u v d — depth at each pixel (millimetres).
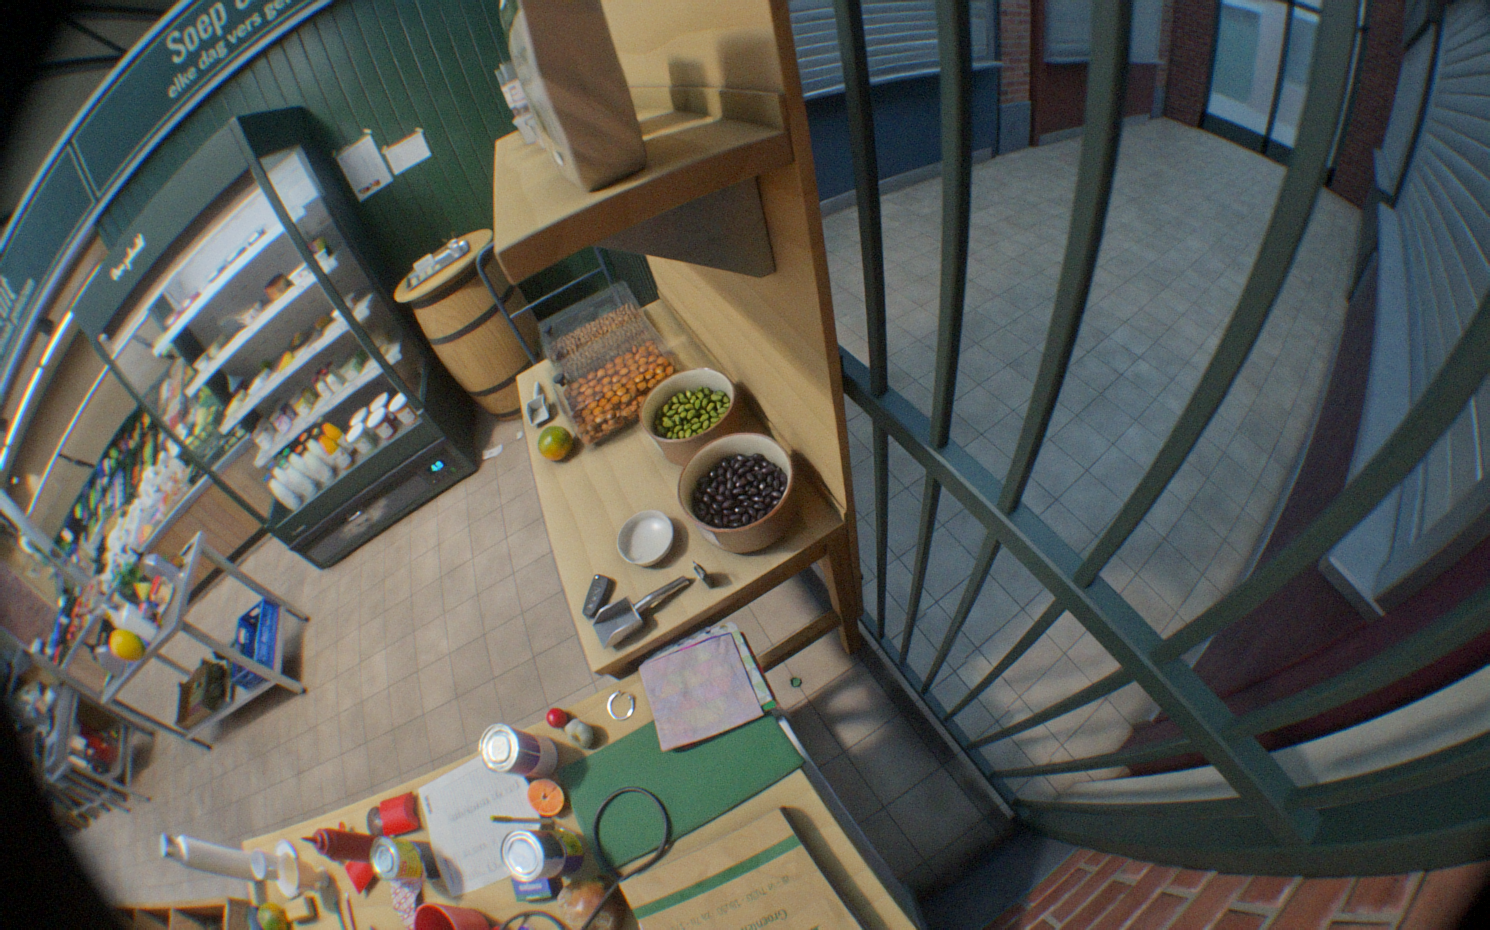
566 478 930
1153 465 240
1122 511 280
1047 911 436
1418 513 313
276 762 1083
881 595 995
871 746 1157
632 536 801
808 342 537
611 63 257
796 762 567
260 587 1373
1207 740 246
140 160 617
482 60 1608
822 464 735
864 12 2414
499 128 1871
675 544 789
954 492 475
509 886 447
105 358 605
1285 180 106
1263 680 550
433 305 1763
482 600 1645
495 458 2189
